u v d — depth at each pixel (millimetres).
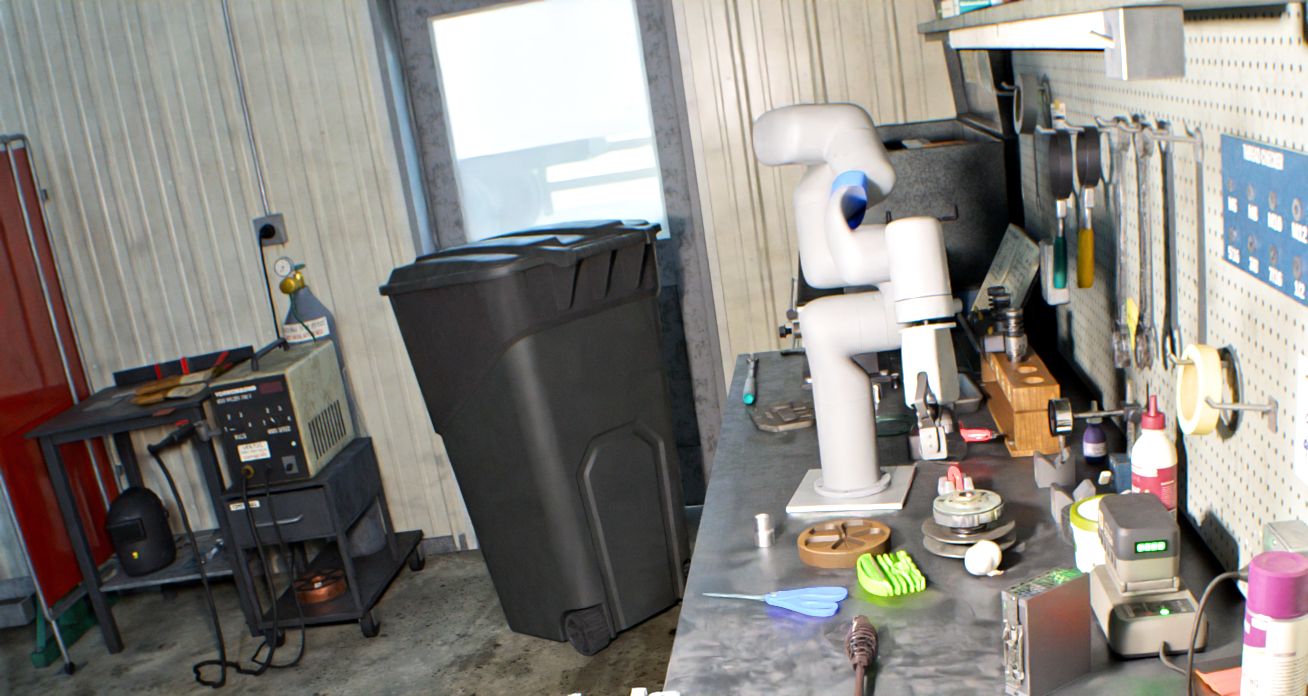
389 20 4012
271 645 3947
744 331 4390
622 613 3809
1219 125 1368
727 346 4398
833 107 1751
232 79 4030
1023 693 1414
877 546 1822
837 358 1961
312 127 4106
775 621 1689
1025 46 1485
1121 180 1734
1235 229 1341
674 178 4304
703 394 4663
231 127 4091
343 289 4373
